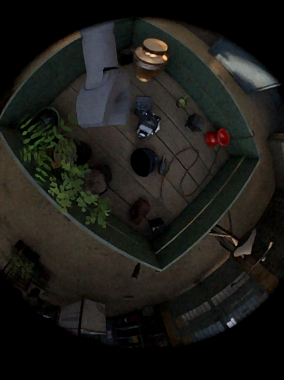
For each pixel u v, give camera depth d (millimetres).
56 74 287
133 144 595
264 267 1188
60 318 1227
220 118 530
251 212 1874
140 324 1655
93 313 1358
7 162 827
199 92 485
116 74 146
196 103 580
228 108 427
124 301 1844
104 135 543
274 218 1668
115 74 147
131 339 1246
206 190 697
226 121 519
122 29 231
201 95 494
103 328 1093
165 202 695
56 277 1359
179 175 672
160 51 262
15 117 269
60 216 1151
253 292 940
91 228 392
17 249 902
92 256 1360
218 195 588
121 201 642
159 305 2120
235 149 616
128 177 619
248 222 1938
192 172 684
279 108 1499
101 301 1739
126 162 598
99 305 1665
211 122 619
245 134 458
